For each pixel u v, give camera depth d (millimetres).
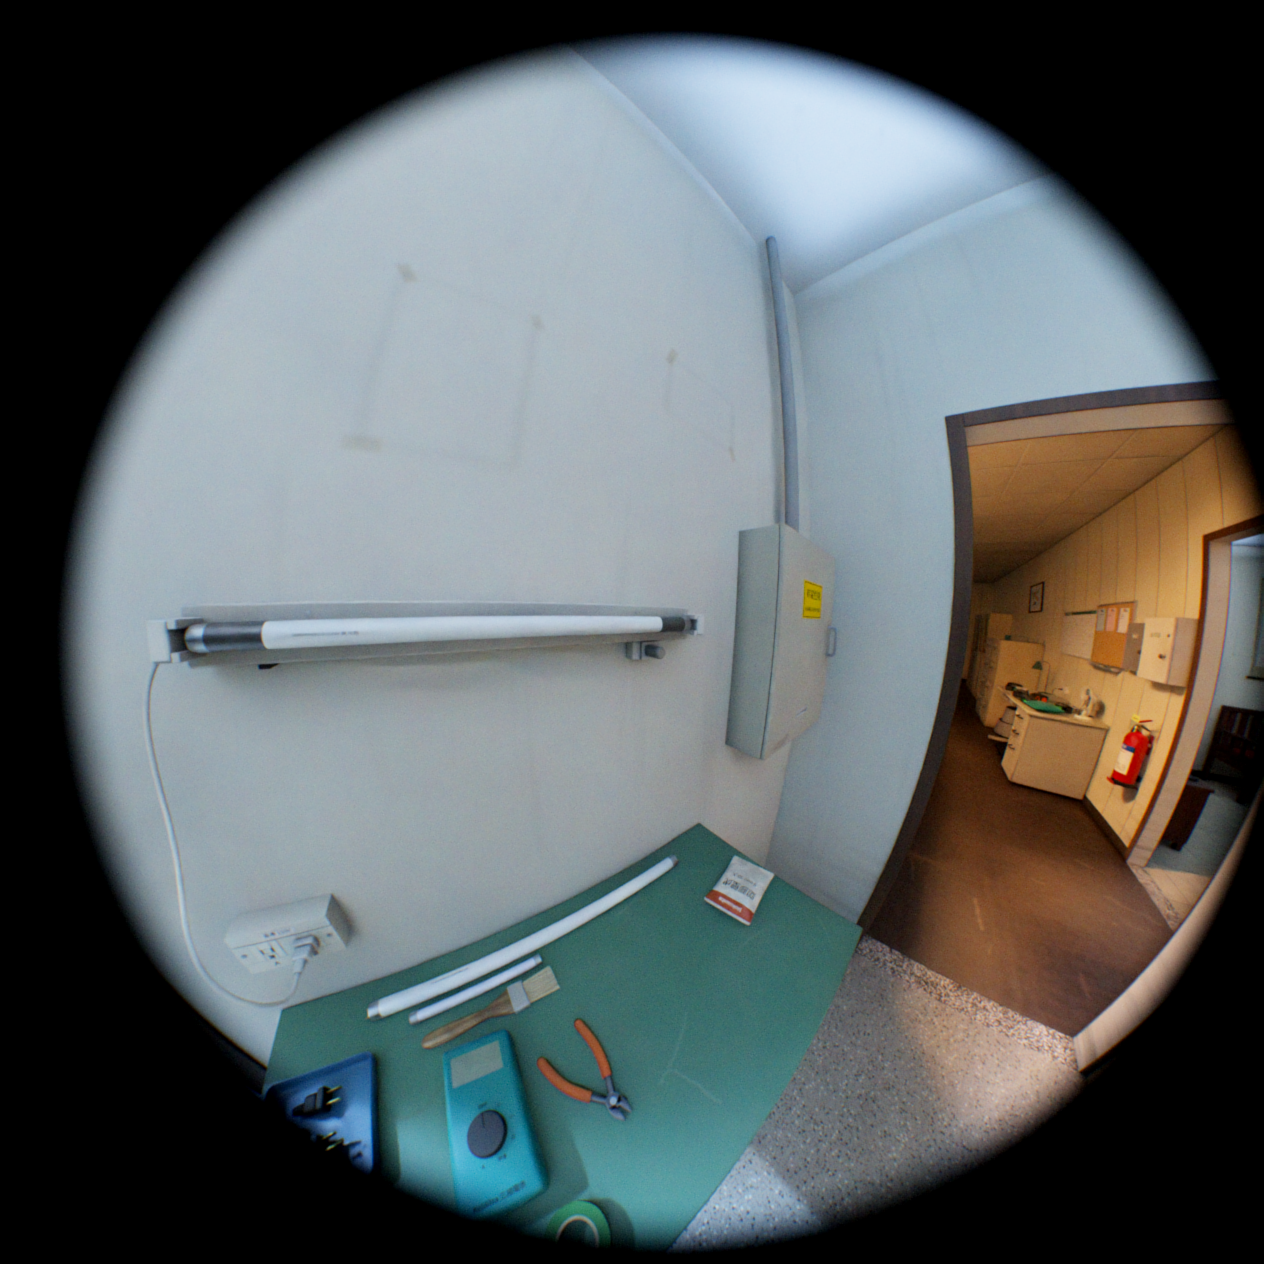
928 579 660
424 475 237
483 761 321
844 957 297
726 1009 244
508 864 345
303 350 119
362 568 212
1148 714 697
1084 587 1497
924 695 681
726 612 636
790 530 568
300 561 168
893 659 752
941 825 1362
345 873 195
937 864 1079
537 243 228
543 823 385
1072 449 803
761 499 694
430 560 259
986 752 2175
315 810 181
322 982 144
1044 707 1443
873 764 793
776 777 992
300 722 177
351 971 173
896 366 605
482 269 201
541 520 341
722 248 483
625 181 264
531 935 321
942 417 550
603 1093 142
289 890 147
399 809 247
